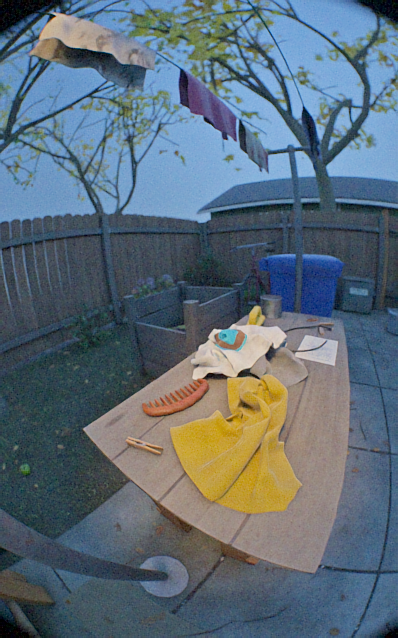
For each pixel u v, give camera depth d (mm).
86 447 852
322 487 194
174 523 480
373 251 2539
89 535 401
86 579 207
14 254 1483
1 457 602
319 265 994
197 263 4410
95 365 1726
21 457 664
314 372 469
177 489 224
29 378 1458
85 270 2344
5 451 654
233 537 151
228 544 144
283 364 507
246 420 339
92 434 316
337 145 2510
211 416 350
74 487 604
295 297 1061
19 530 59
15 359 1654
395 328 1780
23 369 1611
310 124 483
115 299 2749
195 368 543
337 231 2799
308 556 104
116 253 2705
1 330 1483
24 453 698
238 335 526
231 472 225
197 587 260
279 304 868
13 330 1617
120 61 126
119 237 2683
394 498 378
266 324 820
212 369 464
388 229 2201
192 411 386
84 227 2178
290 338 675
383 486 461
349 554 256
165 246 3519
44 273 1866
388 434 711
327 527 134
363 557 214
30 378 1460
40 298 1877
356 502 455
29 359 1849
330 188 3185
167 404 389
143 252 3130
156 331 1277
